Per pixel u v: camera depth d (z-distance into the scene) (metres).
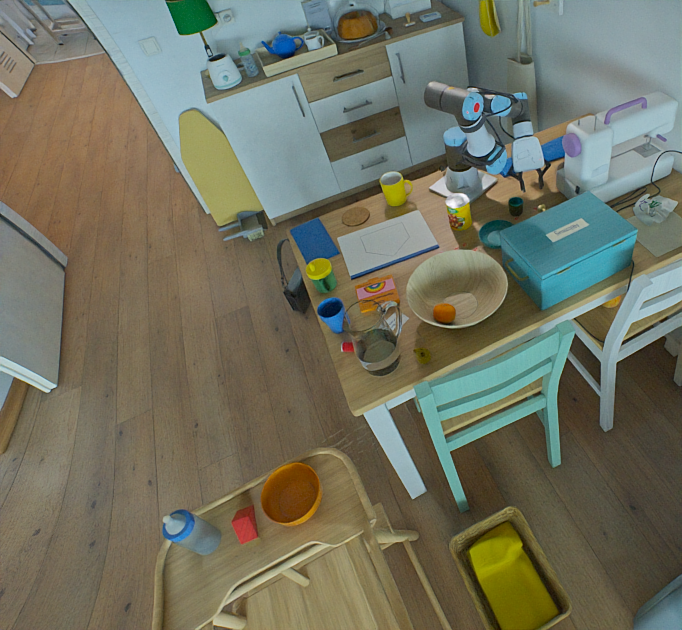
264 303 2.503
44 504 1.899
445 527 1.676
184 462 1.945
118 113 4.384
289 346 2.294
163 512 1.810
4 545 1.830
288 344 2.303
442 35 2.619
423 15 2.632
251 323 2.420
